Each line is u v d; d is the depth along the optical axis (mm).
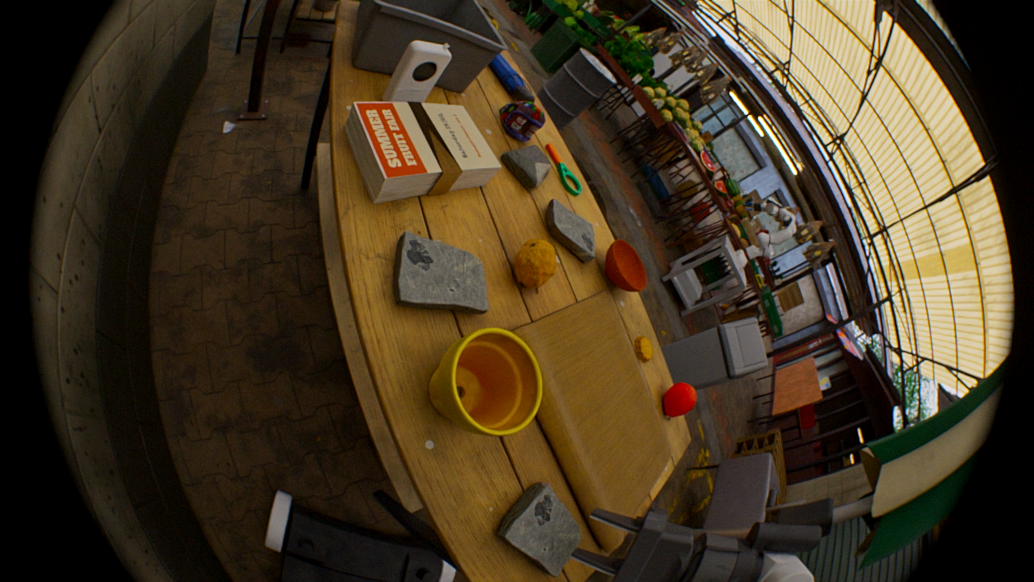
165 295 544
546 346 451
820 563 892
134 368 316
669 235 3651
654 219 3503
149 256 506
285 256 926
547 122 812
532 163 599
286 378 782
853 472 1585
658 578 196
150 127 375
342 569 475
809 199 3697
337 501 703
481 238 469
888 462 175
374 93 447
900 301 1778
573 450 381
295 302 899
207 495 407
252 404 667
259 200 908
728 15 2736
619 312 632
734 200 3384
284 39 1068
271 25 634
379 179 343
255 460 592
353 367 748
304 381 819
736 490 1410
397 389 301
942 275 815
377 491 798
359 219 351
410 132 390
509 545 284
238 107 906
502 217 519
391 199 389
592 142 3284
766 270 4031
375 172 346
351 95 412
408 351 328
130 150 283
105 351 188
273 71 1085
